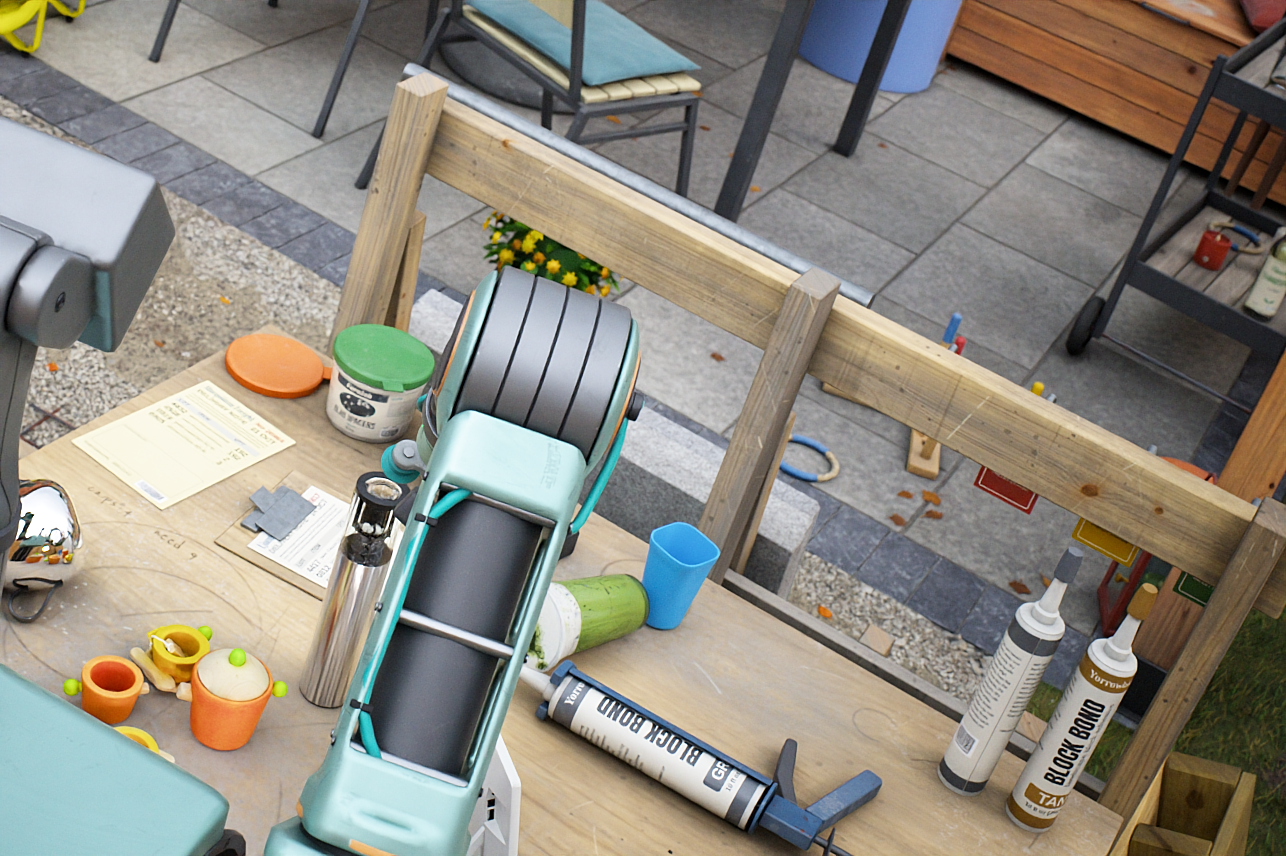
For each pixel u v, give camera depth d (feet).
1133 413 14.430
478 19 14.182
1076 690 6.088
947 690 11.001
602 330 3.355
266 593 6.499
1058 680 11.307
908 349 6.911
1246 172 18.713
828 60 19.109
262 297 13.039
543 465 3.310
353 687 3.261
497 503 3.322
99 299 3.079
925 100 19.116
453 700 3.266
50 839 3.137
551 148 7.758
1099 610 12.043
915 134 18.273
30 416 11.297
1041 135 19.037
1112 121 19.322
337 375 7.359
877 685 6.802
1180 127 18.960
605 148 16.371
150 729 5.822
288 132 15.264
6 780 3.226
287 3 17.508
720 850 5.915
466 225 14.598
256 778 5.747
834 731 6.531
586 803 5.968
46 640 6.053
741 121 17.560
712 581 7.126
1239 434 14.523
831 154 17.382
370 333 7.502
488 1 14.176
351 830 3.167
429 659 3.274
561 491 3.304
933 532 12.403
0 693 3.400
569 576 6.959
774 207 16.129
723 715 6.479
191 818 3.249
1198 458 14.053
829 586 11.636
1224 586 6.268
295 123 15.433
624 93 13.617
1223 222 15.945
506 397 3.321
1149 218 14.453
